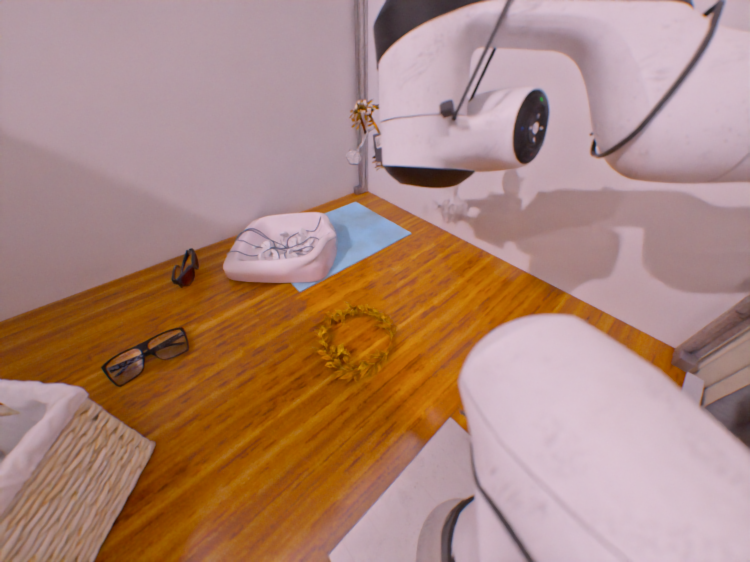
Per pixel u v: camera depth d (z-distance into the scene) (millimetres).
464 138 274
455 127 269
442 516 346
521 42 247
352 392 526
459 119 268
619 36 206
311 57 788
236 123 751
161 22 565
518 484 128
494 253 851
